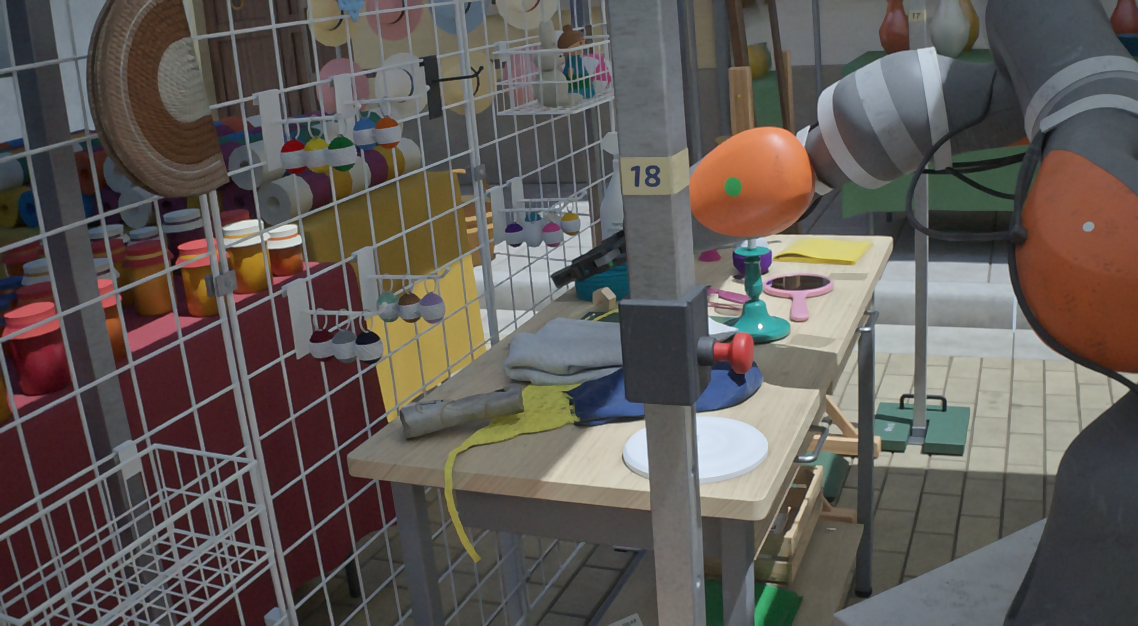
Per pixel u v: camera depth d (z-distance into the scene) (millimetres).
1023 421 2958
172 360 1744
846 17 5493
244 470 999
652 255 792
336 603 2395
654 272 796
